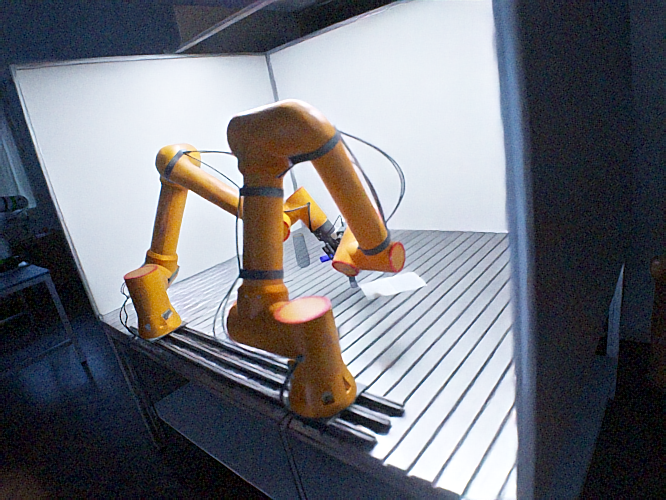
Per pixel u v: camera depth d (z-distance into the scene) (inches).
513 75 14.37
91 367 111.77
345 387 33.52
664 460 52.14
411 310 49.38
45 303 180.71
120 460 73.24
